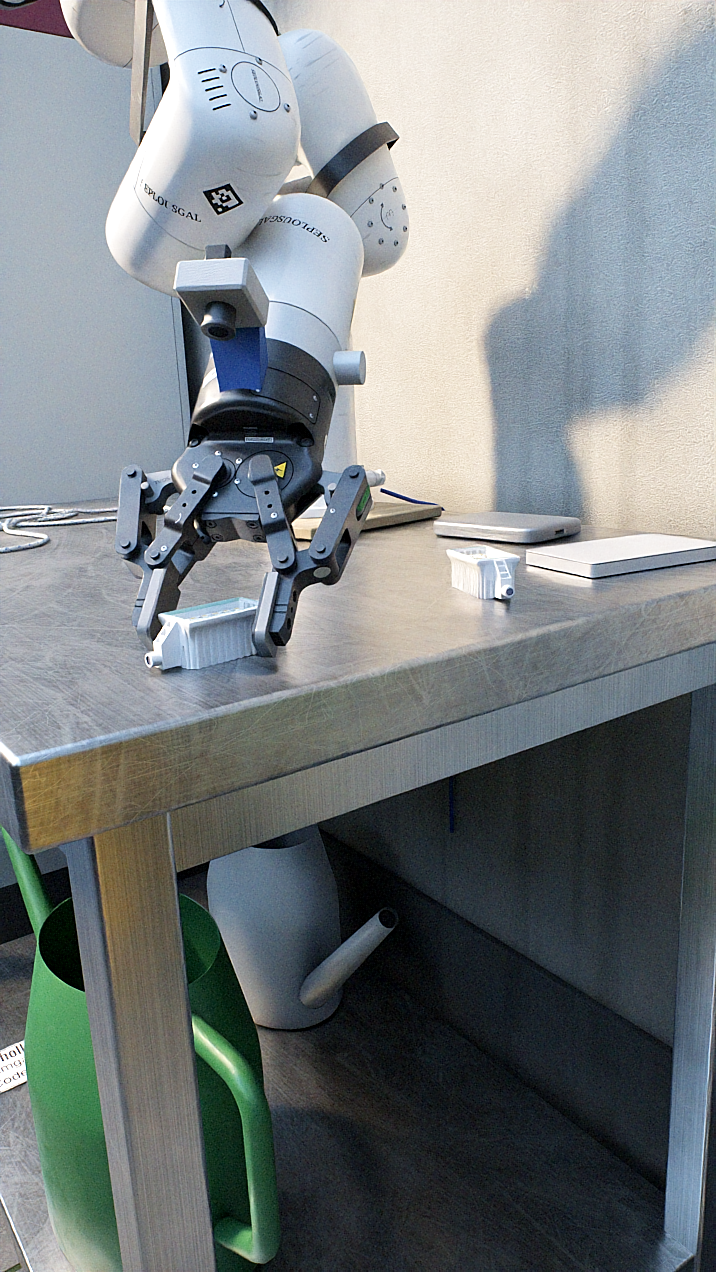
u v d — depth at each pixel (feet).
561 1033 3.428
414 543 2.596
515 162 2.903
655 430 2.663
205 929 2.923
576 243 2.769
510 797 3.479
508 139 2.909
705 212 2.417
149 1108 1.432
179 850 1.398
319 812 1.545
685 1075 2.569
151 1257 1.488
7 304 4.241
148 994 1.393
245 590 2.038
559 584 1.949
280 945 3.595
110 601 1.985
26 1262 2.742
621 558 2.019
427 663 1.450
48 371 4.402
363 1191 2.932
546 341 2.933
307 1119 3.238
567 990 3.361
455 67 3.035
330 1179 2.984
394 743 1.616
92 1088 2.444
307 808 1.528
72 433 4.522
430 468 3.509
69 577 2.303
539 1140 3.101
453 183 3.138
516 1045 3.664
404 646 1.514
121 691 1.339
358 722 1.389
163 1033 1.422
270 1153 2.216
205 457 1.563
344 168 2.476
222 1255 2.557
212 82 1.495
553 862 3.350
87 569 2.410
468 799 3.690
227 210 1.622
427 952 4.064
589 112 2.649
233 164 1.537
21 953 4.321
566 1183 2.928
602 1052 3.266
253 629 1.407
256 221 1.710
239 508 1.531
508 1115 3.215
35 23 4.097
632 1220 2.787
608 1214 2.811
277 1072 3.474
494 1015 3.747
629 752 2.963
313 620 1.725
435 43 3.088
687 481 2.608
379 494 3.803
